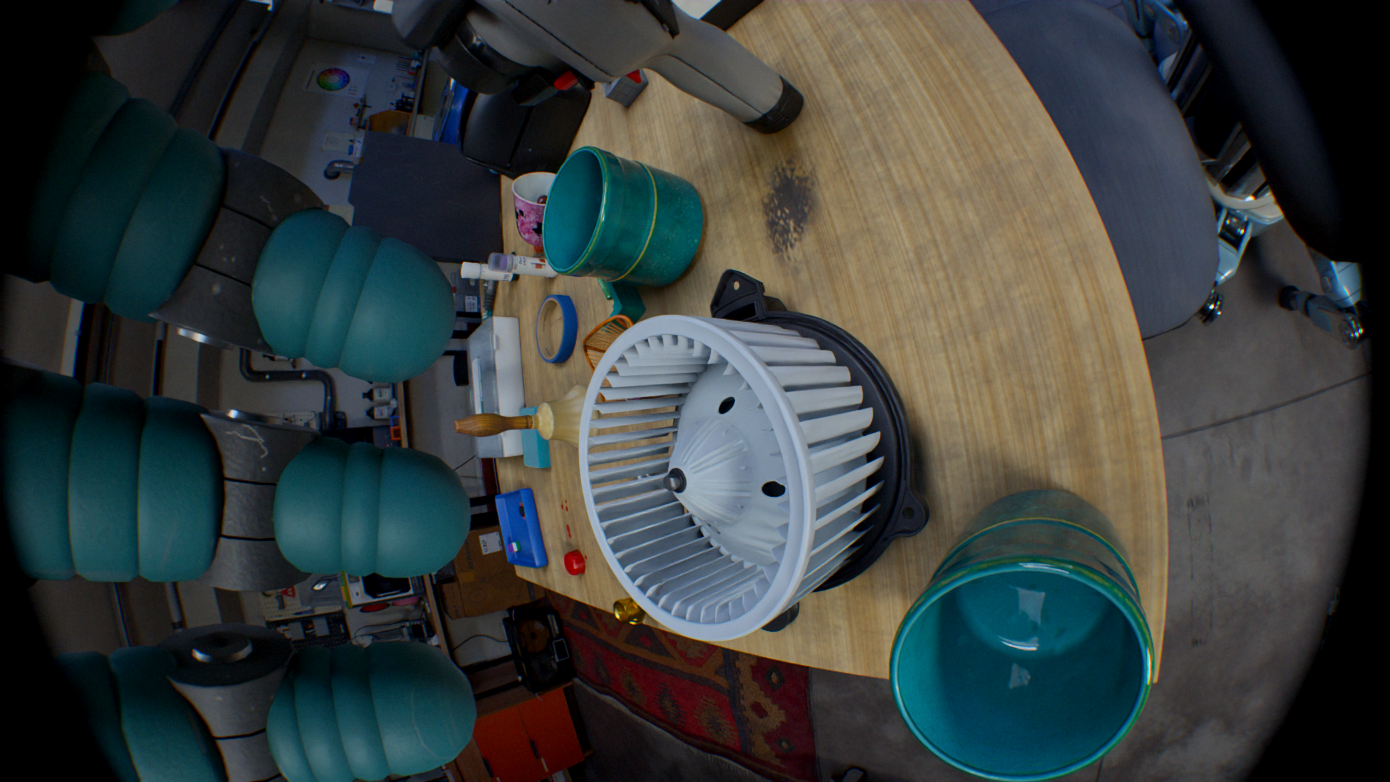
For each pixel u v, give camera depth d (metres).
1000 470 0.199
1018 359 0.192
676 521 0.281
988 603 0.192
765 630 0.304
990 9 0.638
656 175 0.325
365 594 1.797
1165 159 0.232
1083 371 0.165
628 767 1.931
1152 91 0.224
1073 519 0.132
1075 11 0.260
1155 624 0.121
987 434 0.206
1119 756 0.430
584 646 2.141
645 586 0.229
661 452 0.305
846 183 0.263
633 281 0.364
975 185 0.200
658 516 0.282
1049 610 0.165
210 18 0.928
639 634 1.734
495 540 2.365
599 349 0.395
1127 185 0.270
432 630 2.160
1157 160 0.239
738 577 0.236
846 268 0.269
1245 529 0.341
